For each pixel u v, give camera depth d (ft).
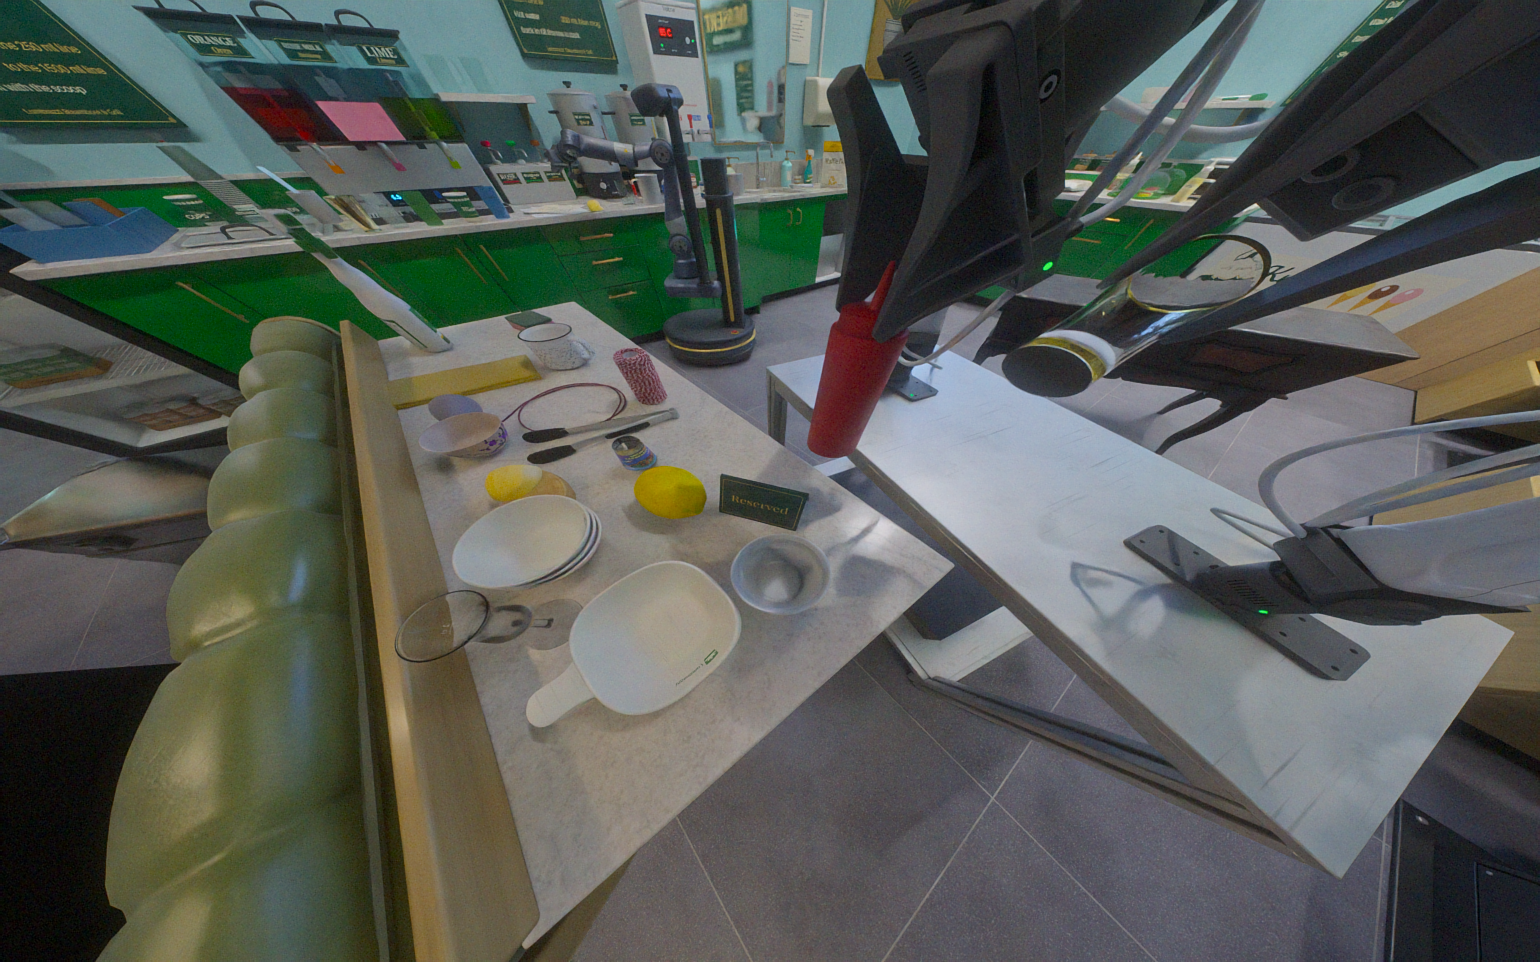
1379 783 0.826
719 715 0.830
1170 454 4.955
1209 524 1.363
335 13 3.349
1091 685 1.084
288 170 4.301
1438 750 2.610
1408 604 0.769
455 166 4.430
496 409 1.718
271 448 1.204
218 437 4.597
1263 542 1.240
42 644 3.119
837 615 1.000
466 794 0.664
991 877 2.164
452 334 2.328
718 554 1.141
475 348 2.184
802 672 0.896
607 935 2.007
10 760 1.863
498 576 0.906
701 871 2.179
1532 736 2.352
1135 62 0.360
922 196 0.570
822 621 0.988
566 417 1.672
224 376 4.195
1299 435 5.266
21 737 1.933
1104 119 6.663
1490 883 2.017
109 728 2.177
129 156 3.701
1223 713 0.924
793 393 2.049
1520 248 4.046
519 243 4.778
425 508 1.275
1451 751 2.606
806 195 7.174
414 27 4.048
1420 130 0.317
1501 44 0.187
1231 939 2.001
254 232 3.813
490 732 0.806
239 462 1.141
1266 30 5.097
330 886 0.558
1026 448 1.681
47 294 3.160
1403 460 4.876
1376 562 0.781
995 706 1.787
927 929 2.024
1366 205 0.370
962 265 0.498
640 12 4.531
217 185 3.908
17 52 3.062
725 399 5.922
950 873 2.176
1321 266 0.315
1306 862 0.764
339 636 0.850
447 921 0.516
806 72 6.623
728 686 0.873
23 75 3.138
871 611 1.009
